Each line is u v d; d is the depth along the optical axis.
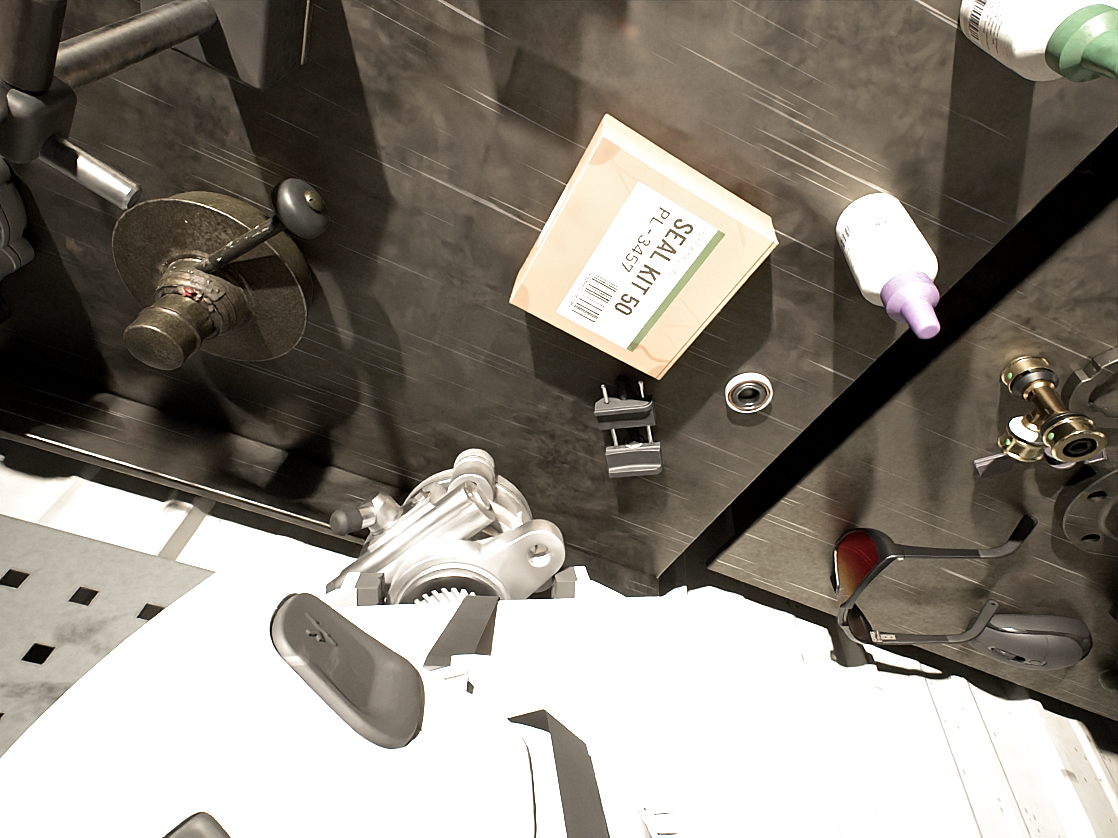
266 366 0.484
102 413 0.503
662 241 0.351
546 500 0.555
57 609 0.408
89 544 0.438
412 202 0.385
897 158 0.344
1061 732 0.790
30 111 0.197
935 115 0.330
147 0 0.283
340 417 0.512
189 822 0.101
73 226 0.423
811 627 0.739
